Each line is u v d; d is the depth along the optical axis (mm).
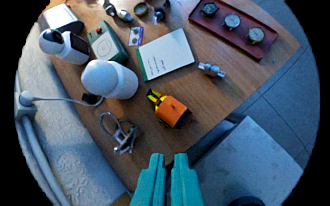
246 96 315
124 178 385
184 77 357
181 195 67
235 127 486
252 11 320
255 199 429
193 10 353
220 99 330
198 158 1007
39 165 230
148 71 377
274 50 302
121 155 391
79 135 397
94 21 456
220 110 328
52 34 320
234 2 333
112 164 398
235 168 474
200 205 59
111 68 269
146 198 64
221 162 488
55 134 330
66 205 212
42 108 347
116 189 362
